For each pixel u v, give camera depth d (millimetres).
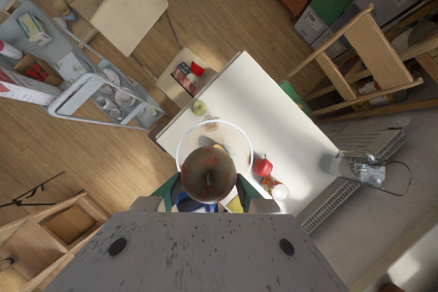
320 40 1130
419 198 395
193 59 775
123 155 1244
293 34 1214
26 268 863
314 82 1240
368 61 477
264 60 1222
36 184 1243
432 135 487
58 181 1245
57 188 1249
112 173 1250
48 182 1244
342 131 866
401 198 424
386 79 468
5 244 852
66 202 1078
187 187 101
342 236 464
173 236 51
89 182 1251
